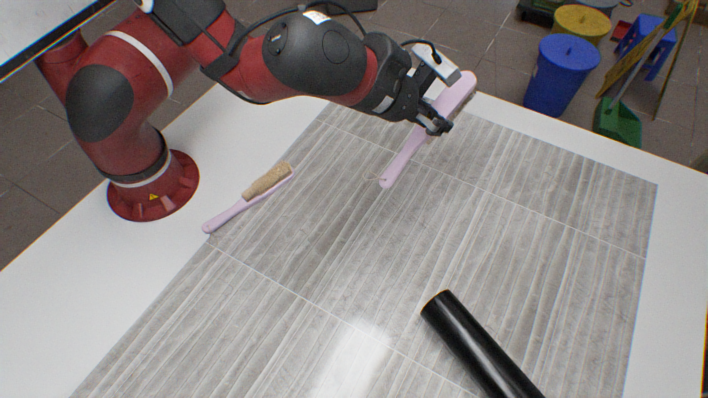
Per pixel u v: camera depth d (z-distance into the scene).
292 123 1.052
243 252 0.833
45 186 1.938
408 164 0.973
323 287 0.791
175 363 0.706
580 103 2.317
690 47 2.655
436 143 1.013
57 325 0.743
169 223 0.874
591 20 2.131
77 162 2.027
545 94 2.098
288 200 0.909
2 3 0.513
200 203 0.905
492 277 0.807
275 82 0.481
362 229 0.868
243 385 0.687
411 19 2.790
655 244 0.856
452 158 0.985
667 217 0.896
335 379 0.695
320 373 0.700
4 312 0.756
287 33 0.431
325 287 0.791
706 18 2.768
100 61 0.604
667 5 2.957
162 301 0.771
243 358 0.713
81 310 0.761
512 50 2.600
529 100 2.214
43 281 0.793
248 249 0.837
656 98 2.353
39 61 0.601
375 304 0.773
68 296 0.776
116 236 0.854
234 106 1.087
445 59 0.573
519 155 0.994
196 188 0.925
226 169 0.962
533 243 0.852
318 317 0.757
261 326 0.746
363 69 0.483
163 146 0.845
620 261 0.830
